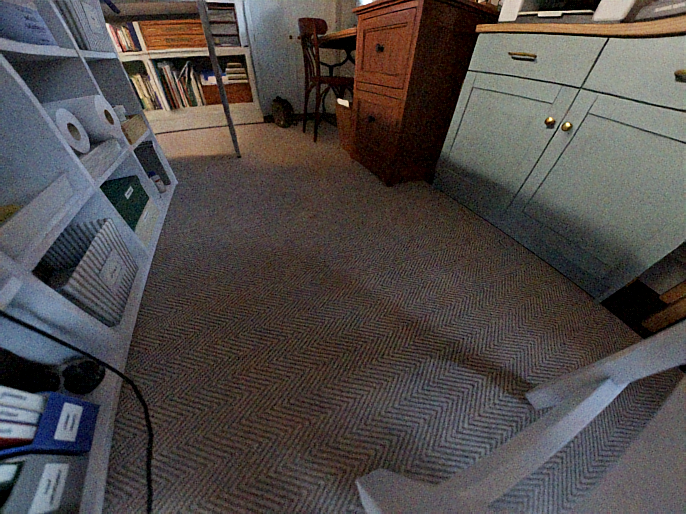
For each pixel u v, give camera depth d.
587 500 0.103
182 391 0.431
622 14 0.411
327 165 1.383
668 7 0.350
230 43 1.780
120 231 0.583
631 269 0.533
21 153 0.373
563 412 0.274
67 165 0.429
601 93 0.496
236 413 0.411
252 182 1.159
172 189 1.025
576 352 0.528
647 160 0.450
